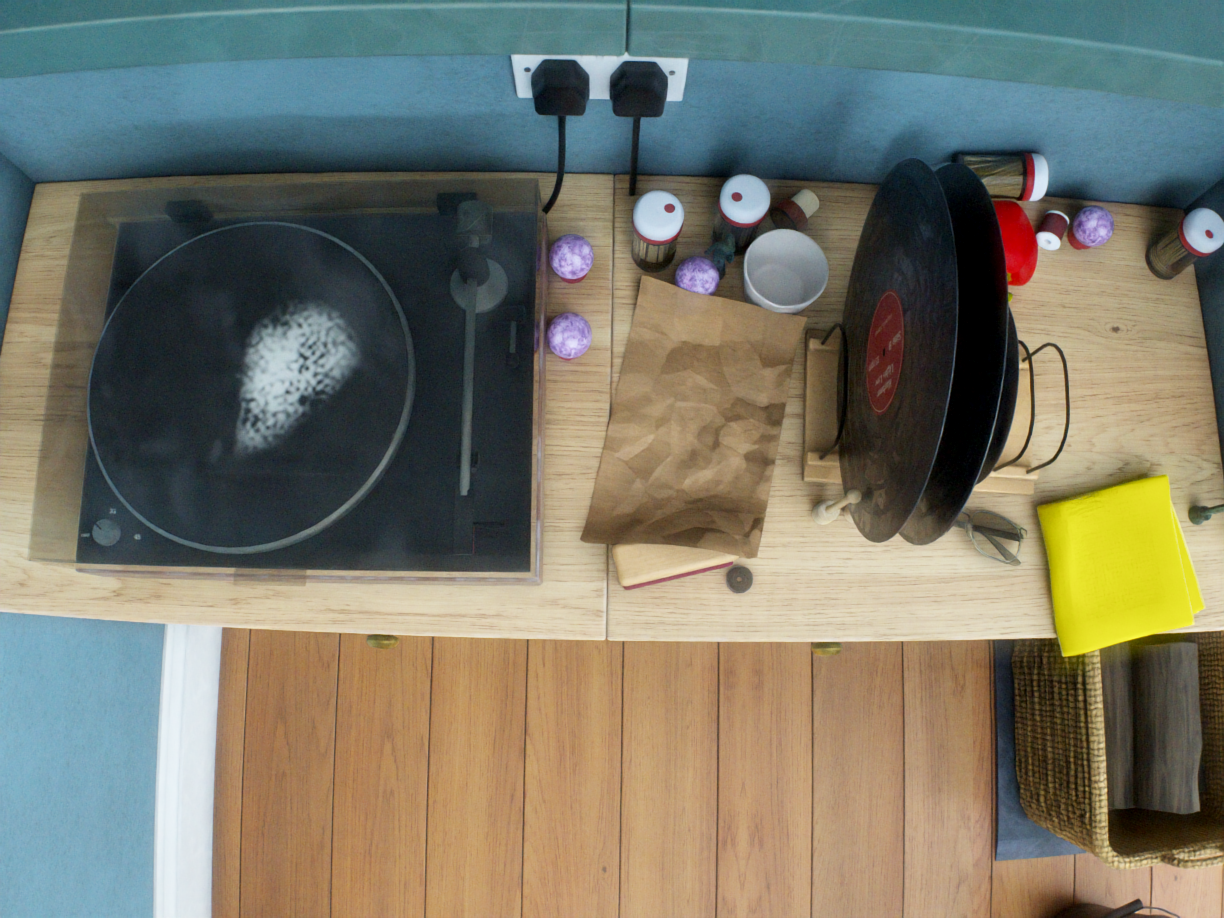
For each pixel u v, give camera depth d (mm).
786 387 848
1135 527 807
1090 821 1099
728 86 749
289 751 1354
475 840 1333
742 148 847
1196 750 1085
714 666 1398
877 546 819
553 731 1372
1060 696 1208
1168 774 1100
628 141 840
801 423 843
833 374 843
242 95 757
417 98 770
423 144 846
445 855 1327
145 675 1166
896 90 743
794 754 1370
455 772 1355
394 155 865
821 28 288
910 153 842
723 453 834
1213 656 1234
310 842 1324
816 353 848
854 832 1345
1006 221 816
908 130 803
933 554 818
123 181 886
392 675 1385
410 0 281
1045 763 1247
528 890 1318
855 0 284
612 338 859
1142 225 899
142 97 750
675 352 854
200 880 1266
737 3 283
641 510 814
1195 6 290
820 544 819
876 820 1349
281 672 1381
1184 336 872
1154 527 806
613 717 1378
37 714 906
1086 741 1122
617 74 711
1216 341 859
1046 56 293
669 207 792
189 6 280
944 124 789
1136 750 1162
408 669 1387
